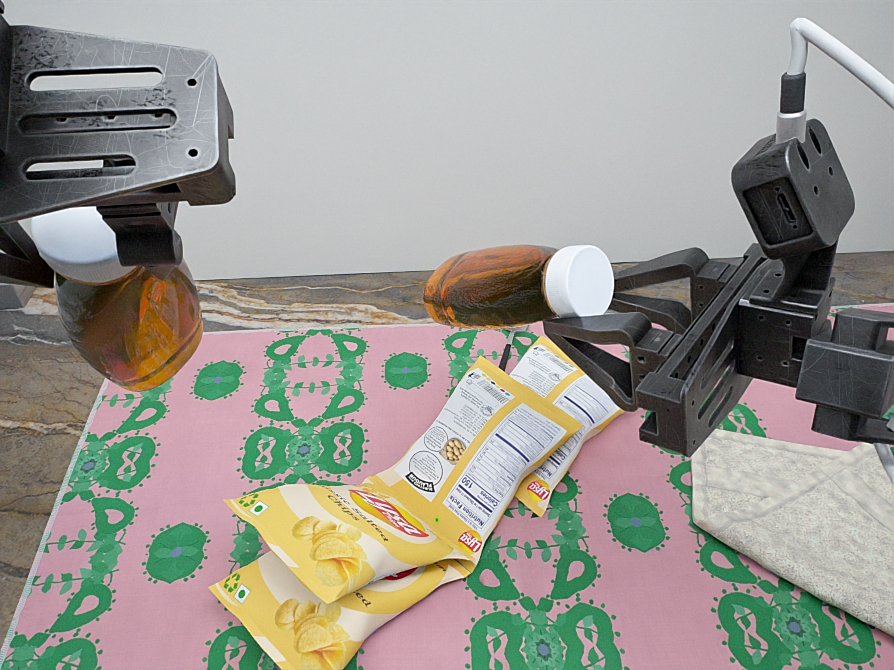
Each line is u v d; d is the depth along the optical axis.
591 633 0.512
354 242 0.800
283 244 0.795
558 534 0.573
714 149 0.754
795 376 0.333
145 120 0.224
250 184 0.739
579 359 0.393
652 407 0.319
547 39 0.659
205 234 0.777
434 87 0.682
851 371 0.296
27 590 0.534
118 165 0.223
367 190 0.755
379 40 0.647
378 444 0.641
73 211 0.289
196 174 0.206
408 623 0.516
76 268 0.281
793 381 0.335
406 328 0.759
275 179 0.737
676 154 0.754
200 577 0.543
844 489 0.597
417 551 0.498
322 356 0.726
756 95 0.715
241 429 0.653
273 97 0.676
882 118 0.744
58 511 0.586
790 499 0.589
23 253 0.288
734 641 0.508
